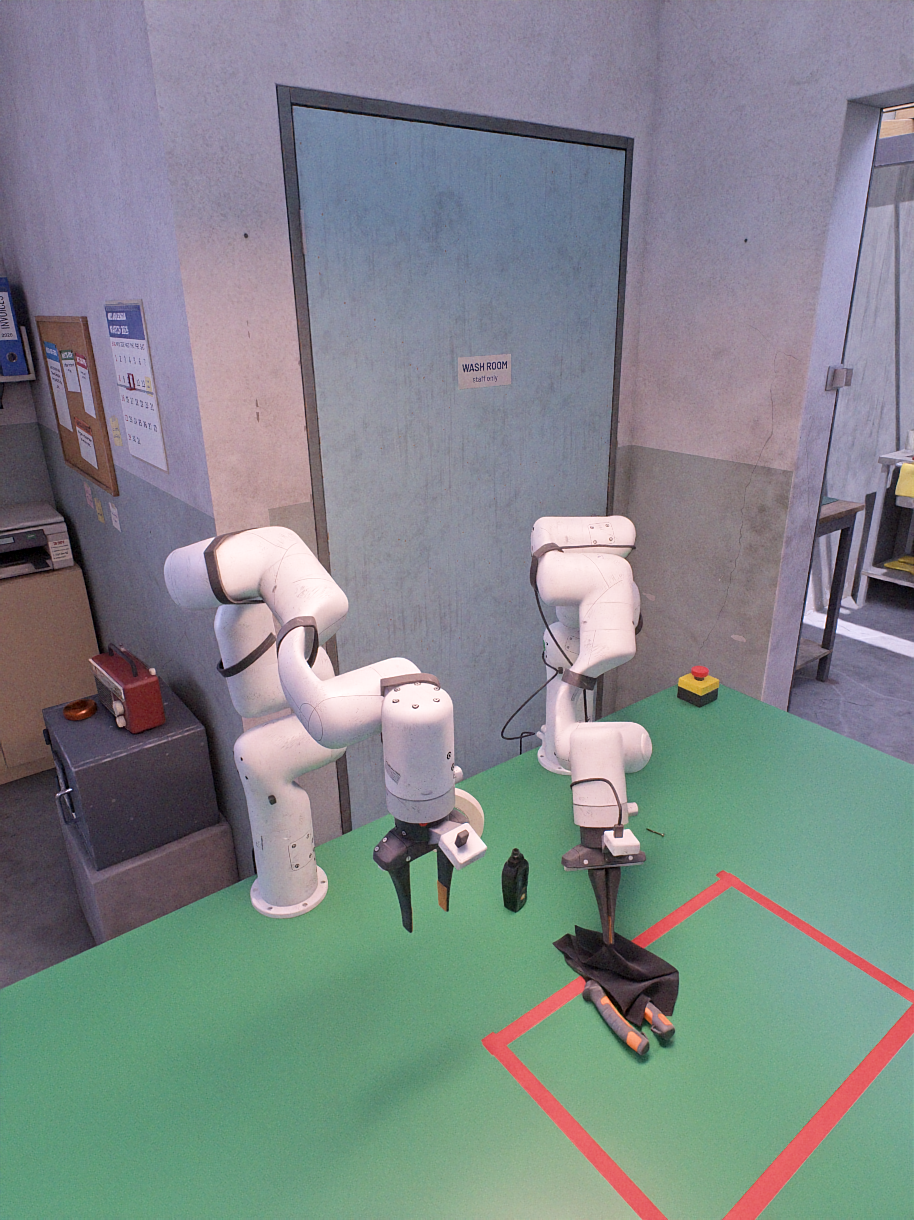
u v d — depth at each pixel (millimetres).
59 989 1108
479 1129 910
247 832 1989
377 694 824
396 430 1826
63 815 1931
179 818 2029
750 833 1401
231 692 1143
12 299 2877
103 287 1880
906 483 4093
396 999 1081
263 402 1613
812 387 1886
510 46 1723
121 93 1477
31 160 2157
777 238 1840
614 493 2355
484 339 1905
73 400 2398
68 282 2144
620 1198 837
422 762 783
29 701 2930
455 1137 901
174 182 1398
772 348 1914
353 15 1503
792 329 1862
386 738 792
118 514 2315
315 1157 883
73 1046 1022
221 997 1090
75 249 2004
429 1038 1023
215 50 1378
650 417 2262
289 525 1728
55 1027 1049
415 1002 1076
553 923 1208
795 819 1436
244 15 1390
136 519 2154
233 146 1440
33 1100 953
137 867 1962
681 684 1858
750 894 1258
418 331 1787
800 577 2116
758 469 2022
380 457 1821
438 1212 828
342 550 1830
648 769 1596
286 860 1206
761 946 1157
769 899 1246
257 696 1129
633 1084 958
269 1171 870
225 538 936
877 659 3876
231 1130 914
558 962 1136
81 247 1954
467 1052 1003
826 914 1214
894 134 3464
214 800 2077
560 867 1326
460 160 1728
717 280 1989
